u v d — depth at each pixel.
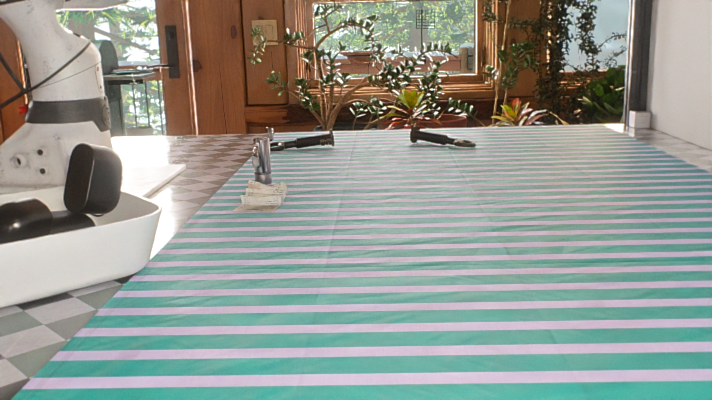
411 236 0.897
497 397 0.505
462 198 1.084
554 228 0.912
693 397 0.497
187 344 0.607
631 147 1.467
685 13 1.515
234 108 3.543
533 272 0.754
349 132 1.803
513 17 3.345
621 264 0.770
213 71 3.503
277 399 0.512
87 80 1.182
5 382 0.552
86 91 1.183
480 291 0.706
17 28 1.140
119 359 0.583
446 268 0.775
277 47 3.490
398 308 0.670
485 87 3.581
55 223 0.815
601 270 0.754
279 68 3.512
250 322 0.649
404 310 0.665
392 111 3.423
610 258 0.791
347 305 0.681
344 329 0.627
